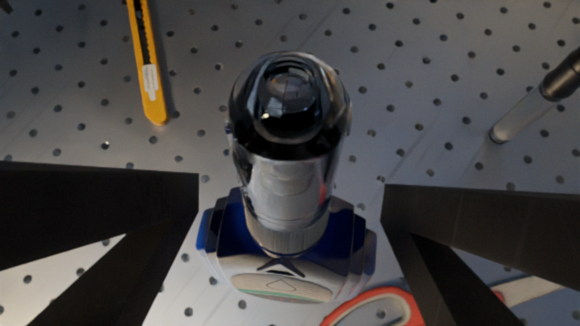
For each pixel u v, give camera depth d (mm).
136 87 344
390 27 356
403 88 340
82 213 55
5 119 338
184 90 342
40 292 299
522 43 349
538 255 53
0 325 293
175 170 323
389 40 352
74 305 70
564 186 314
